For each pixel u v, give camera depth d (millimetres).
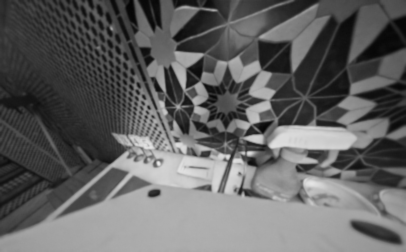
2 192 1223
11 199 1171
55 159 1280
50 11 248
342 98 152
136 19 191
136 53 234
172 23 175
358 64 127
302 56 142
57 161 1296
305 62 145
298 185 173
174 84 246
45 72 452
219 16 149
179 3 156
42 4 243
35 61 427
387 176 190
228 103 225
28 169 1155
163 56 215
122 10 190
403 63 112
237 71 183
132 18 192
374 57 118
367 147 176
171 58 212
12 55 480
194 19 162
